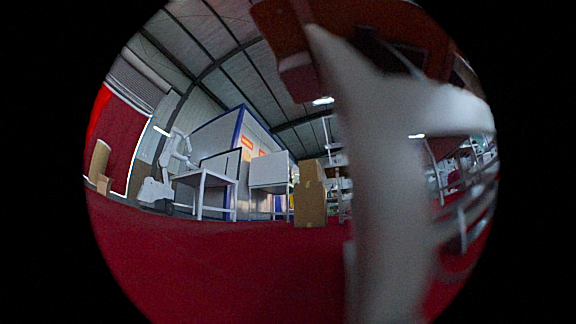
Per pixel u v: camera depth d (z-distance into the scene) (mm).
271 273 251
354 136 100
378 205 63
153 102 2235
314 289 172
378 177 68
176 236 407
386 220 58
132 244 116
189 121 3986
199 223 1150
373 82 89
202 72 3708
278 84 5414
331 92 193
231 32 2524
